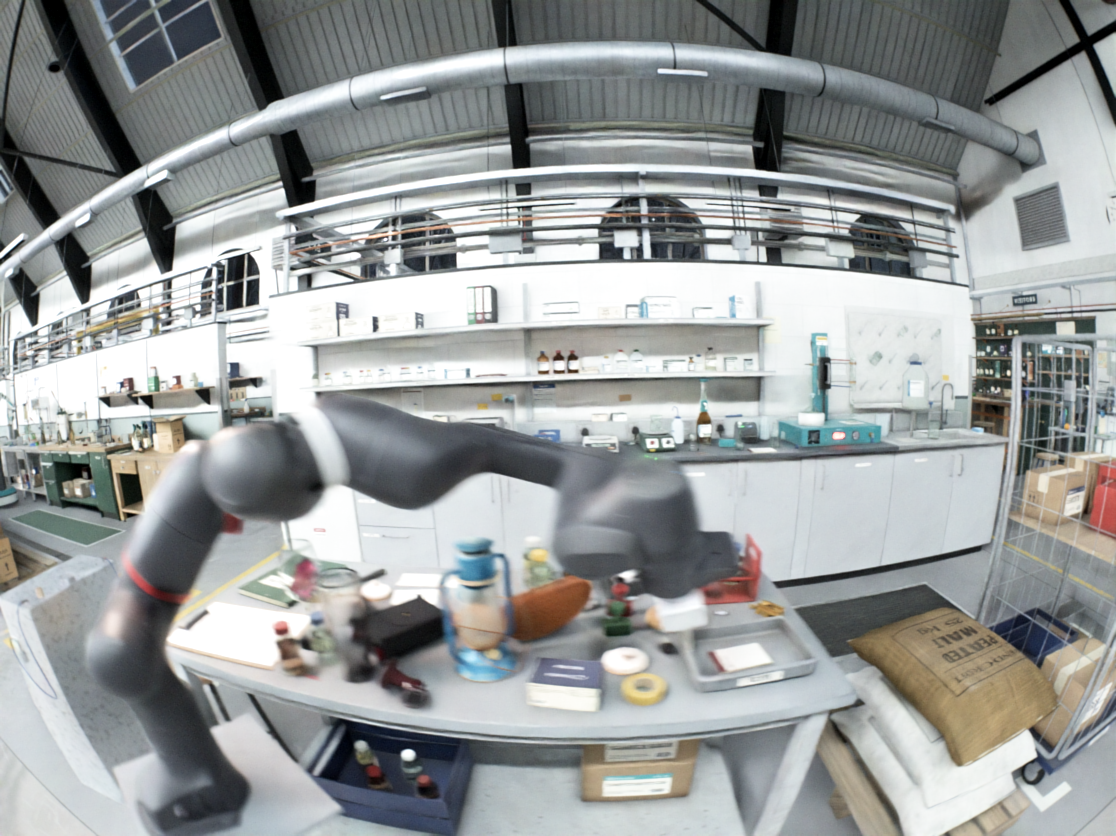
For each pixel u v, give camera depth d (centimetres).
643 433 277.9
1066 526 84.3
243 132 481.5
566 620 88.6
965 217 607.6
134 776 42.2
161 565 41.3
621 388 307.9
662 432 266.6
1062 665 70.1
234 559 316.5
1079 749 49.7
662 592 54.0
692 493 48.8
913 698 83.2
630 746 97.0
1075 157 286.5
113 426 437.3
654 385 305.8
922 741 74.8
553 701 65.5
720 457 240.0
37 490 402.4
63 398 446.4
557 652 82.2
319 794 52.7
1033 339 93.3
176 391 390.8
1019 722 55.5
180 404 420.3
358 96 462.6
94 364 431.2
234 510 40.4
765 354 297.9
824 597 236.9
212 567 296.1
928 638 93.5
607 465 59.0
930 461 231.4
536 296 307.0
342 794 87.9
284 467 43.0
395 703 65.7
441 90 472.2
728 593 98.8
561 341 309.2
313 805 50.0
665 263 296.8
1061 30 187.0
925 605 198.5
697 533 50.5
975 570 218.1
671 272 297.2
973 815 56.2
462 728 62.7
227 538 361.9
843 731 114.2
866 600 221.7
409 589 109.5
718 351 300.8
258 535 376.2
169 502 42.5
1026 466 390.1
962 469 229.2
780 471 241.7
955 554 243.9
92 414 440.6
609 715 63.0
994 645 78.3
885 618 198.2
